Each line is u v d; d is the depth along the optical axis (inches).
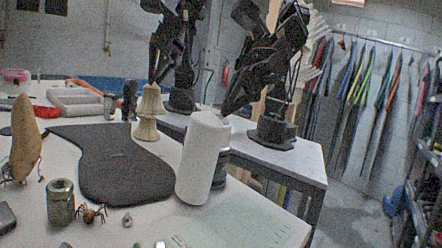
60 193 11.26
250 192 20.27
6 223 9.83
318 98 126.72
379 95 104.05
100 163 18.08
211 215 16.04
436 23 100.36
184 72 41.30
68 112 25.43
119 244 11.88
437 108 93.03
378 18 119.05
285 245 14.98
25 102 12.53
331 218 98.57
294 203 103.55
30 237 10.36
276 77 14.78
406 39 111.12
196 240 13.57
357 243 85.31
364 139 129.98
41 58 69.29
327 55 117.82
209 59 138.36
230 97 16.30
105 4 82.49
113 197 14.68
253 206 18.31
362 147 131.05
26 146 12.77
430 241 51.42
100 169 17.30
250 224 16.14
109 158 19.16
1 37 55.18
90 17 79.29
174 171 20.50
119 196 14.91
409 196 79.69
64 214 11.59
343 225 95.30
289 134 40.12
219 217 16.04
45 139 19.72
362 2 124.39
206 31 134.85
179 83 42.14
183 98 41.12
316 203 27.84
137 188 16.20
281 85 34.89
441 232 55.74
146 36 100.70
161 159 21.48
